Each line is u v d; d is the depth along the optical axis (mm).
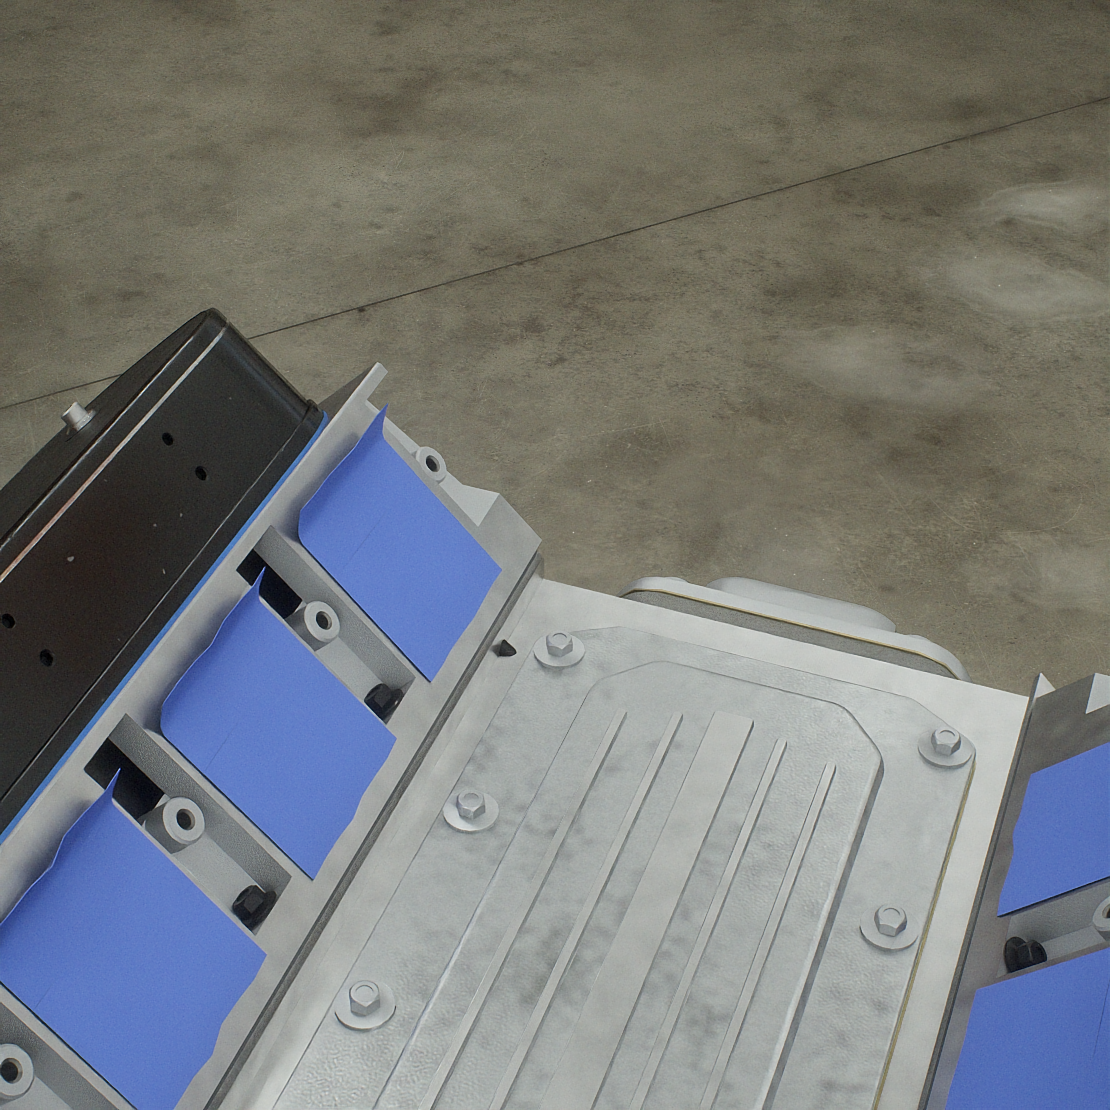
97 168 3275
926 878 768
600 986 713
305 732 768
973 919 745
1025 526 2604
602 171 3299
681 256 3100
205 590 763
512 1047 696
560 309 2978
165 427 786
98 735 705
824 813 784
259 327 2926
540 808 783
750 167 3319
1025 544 2576
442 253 3093
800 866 760
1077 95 3540
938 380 2855
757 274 3064
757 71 3588
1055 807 762
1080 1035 652
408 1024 712
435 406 2783
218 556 775
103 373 2829
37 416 2747
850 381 2849
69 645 714
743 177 3293
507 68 3578
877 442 2738
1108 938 689
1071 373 2875
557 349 2897
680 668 846
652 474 2674
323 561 810
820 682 851
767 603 910
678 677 841
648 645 867
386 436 866
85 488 748
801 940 735
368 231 3139
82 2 3753
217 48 3617
